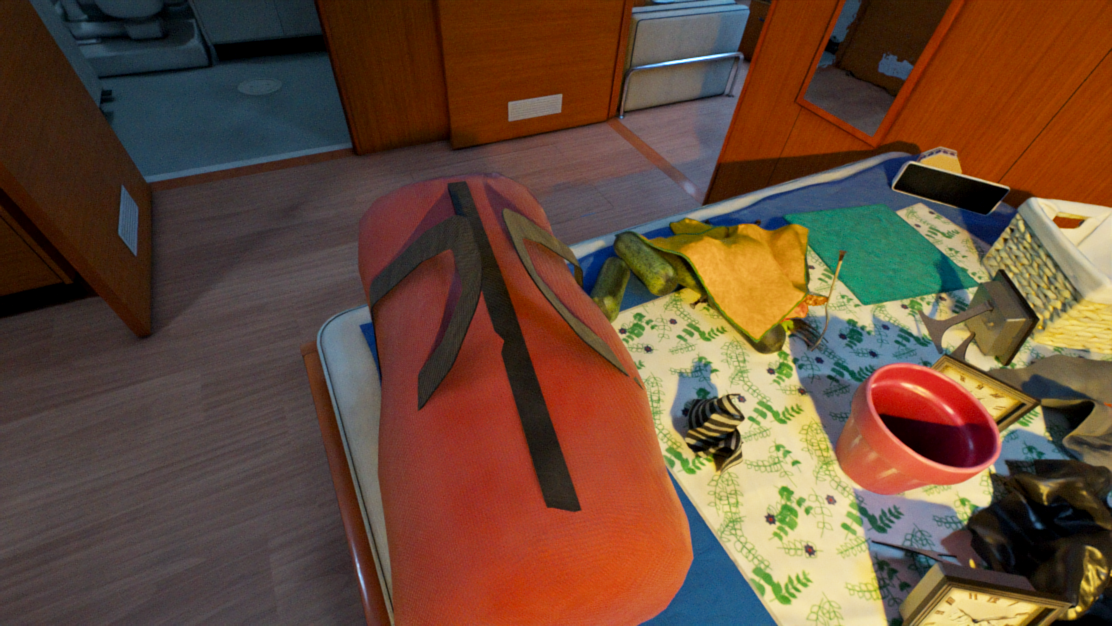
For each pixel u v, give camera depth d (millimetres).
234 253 1684
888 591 532
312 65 2744
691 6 2500
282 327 1484
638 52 2406
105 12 2371
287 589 1022
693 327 774
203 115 2289
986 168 1177
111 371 1338
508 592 295
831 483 612
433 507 334
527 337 404
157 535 1072
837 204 1049
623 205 2053
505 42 2010
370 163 2123
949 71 1182
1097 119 990
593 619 344
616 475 346
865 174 1145
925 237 989
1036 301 805
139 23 2490
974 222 1043
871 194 1087
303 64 2744
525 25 2001
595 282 773
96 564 1026
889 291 862
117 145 1678
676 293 824
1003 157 1142
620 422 382
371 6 1801
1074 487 571
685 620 500
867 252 934
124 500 1116
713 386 699
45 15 1849
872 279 881
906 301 854
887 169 1170
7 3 1264
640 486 346
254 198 1897
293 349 1433
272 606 1000
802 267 806
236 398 1311
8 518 1073
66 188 1230
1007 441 674
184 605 989
